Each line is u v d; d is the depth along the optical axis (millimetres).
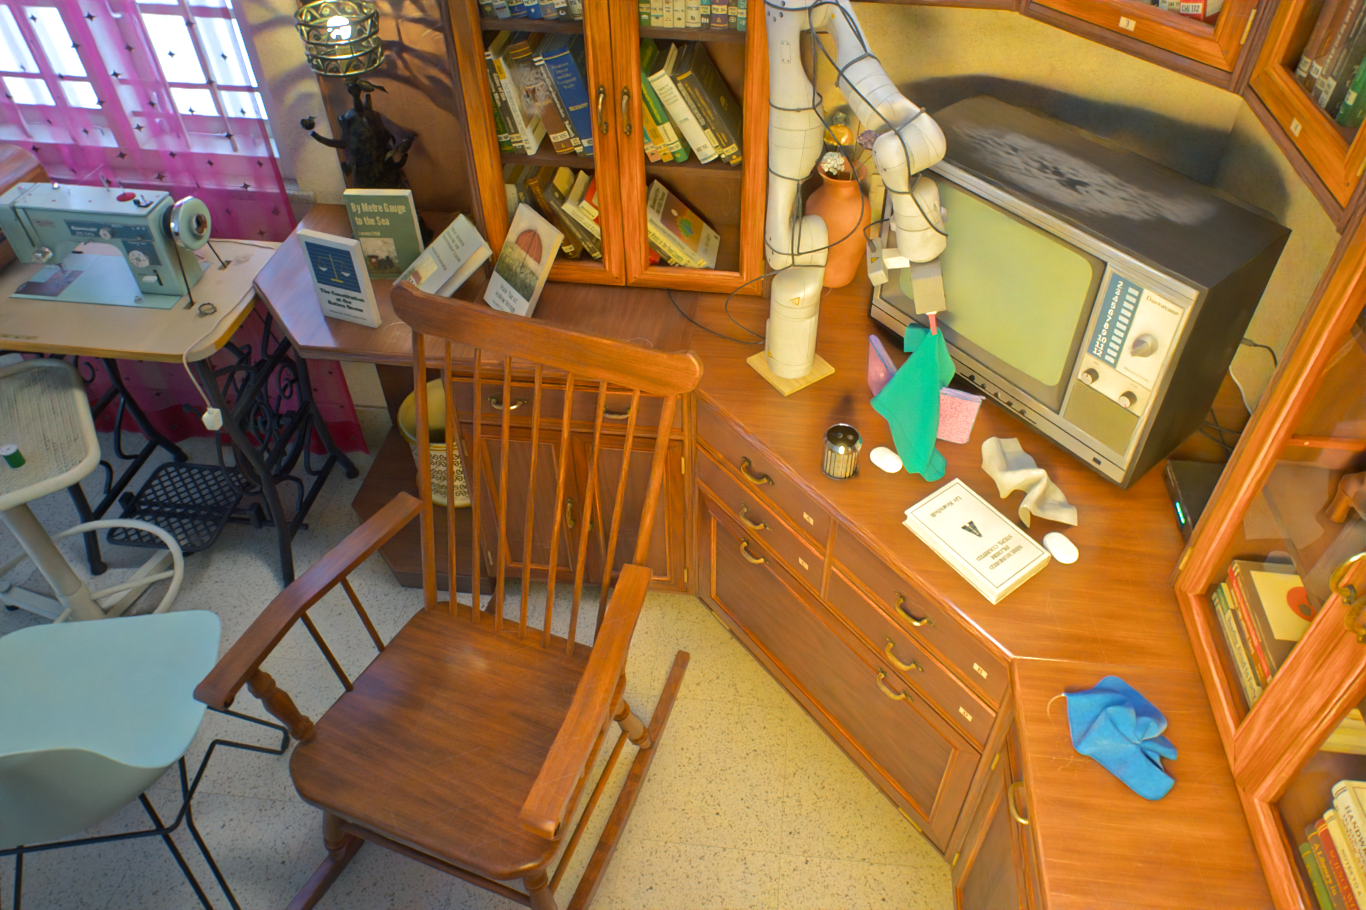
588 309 2045
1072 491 1673
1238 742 1270
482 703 1813
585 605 2470
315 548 2591
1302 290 1690
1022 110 1789
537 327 1689
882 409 1705
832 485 1674
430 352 1927
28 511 2076
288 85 2159
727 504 2039
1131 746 1284
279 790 2086
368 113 2015
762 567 2049
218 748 2156
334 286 1945
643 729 2056
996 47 1956
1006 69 1983
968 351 1800
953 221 1707
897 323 1921
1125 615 1478
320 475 2605
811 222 1690
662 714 2170
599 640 1622
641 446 2076
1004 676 1508
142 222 1992
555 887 1754
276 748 2159
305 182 2323
